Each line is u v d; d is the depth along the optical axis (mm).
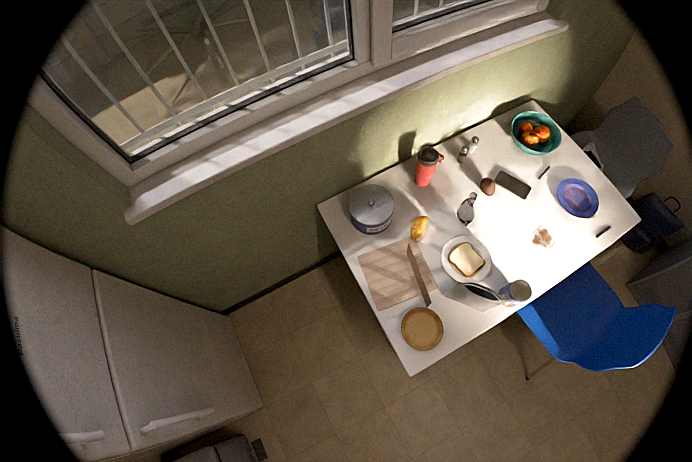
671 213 1515
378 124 1071
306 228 1460
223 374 1373
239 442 1499
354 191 1184
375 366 1711
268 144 864
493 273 1134
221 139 878
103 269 970
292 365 1741
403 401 1633
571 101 1738
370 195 1170
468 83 1115
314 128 880
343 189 1325
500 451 1497
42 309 610
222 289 1567
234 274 1493
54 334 615
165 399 902
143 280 1146
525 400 1583
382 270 1164
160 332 1065
